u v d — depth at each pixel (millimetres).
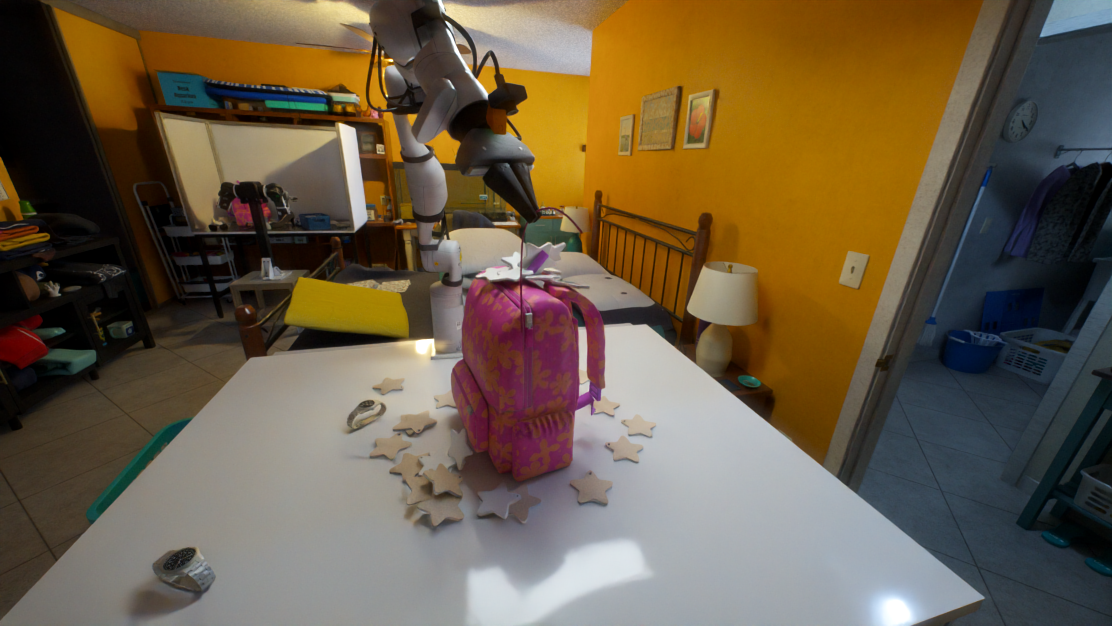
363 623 503
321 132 3946
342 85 4126
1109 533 1724
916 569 598
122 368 2776
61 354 2440
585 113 5116
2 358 2108
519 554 596
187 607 516
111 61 3463
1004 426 2478
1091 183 2681
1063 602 1470
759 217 1666
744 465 790
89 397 2448
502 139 531
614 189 3047
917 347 3248
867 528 662
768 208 1617
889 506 1853
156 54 3865
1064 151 2902
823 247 1394
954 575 591
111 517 637
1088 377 1755
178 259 3804
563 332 675
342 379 1041
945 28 1031
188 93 3742
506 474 746
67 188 4032
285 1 2892
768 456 818
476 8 2876
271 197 3119
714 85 1884
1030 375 3074
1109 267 3175
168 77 3668
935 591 568
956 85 1005
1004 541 1702
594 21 3053
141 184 3672
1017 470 1983
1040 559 1630
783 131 1525
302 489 699
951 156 1022
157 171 3915
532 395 691
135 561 571
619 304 2090
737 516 675
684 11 2072
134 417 2281
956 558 1618
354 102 4104
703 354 1680
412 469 743
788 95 1494
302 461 762
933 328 3064
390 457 770
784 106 1514
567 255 2941
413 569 570
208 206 3621
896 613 537
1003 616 1415
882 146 1190
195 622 500
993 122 994
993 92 975
